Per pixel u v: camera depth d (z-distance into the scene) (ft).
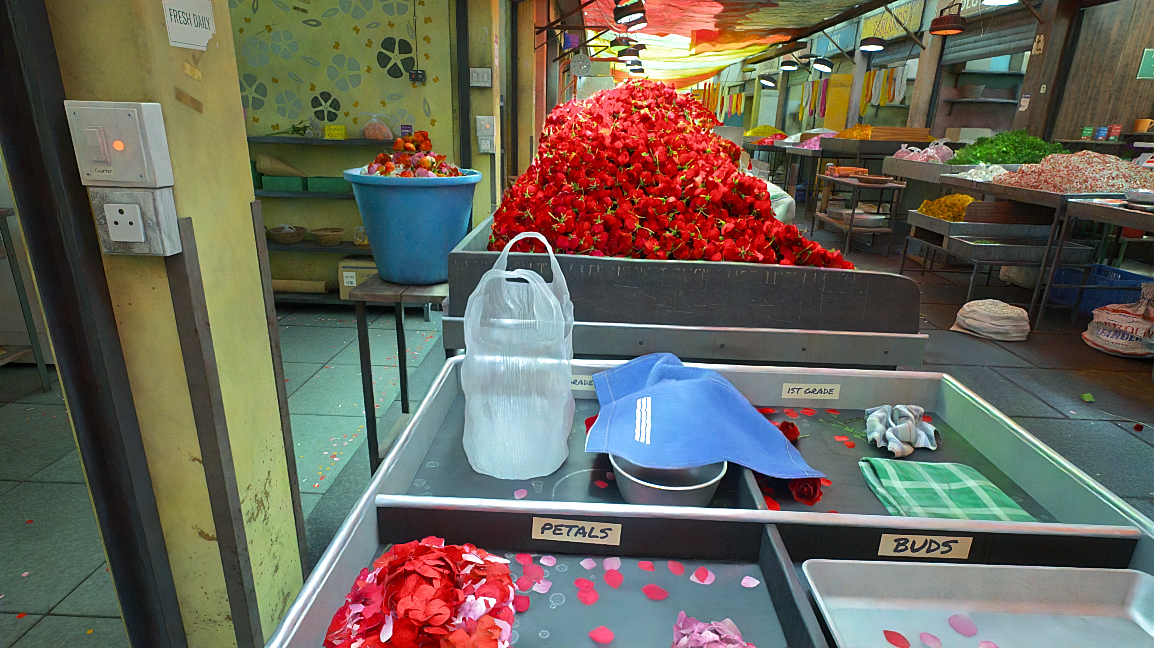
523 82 18.681
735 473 2.312
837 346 4.229
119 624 4.986
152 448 3.397
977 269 13.407
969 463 2.610
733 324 4.244
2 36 2.731
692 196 4.524
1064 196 12.537
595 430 2.459
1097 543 1.922
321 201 12.573
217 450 3.377
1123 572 1.823
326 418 8.441
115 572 3.521
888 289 4.133
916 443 2.722
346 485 6.925
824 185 24.688
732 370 3.039
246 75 11.840
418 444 2.433
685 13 28.286
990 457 2.636
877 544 1.947
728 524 1.940
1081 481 2.155
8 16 2.704
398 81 11.796
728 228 4.316
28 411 8.383
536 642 1.652
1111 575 1.822
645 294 4.194
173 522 3.550
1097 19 18.816
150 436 3.373
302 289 12.704
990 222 14.419
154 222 2.858
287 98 11.951
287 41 11.629
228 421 3.471
